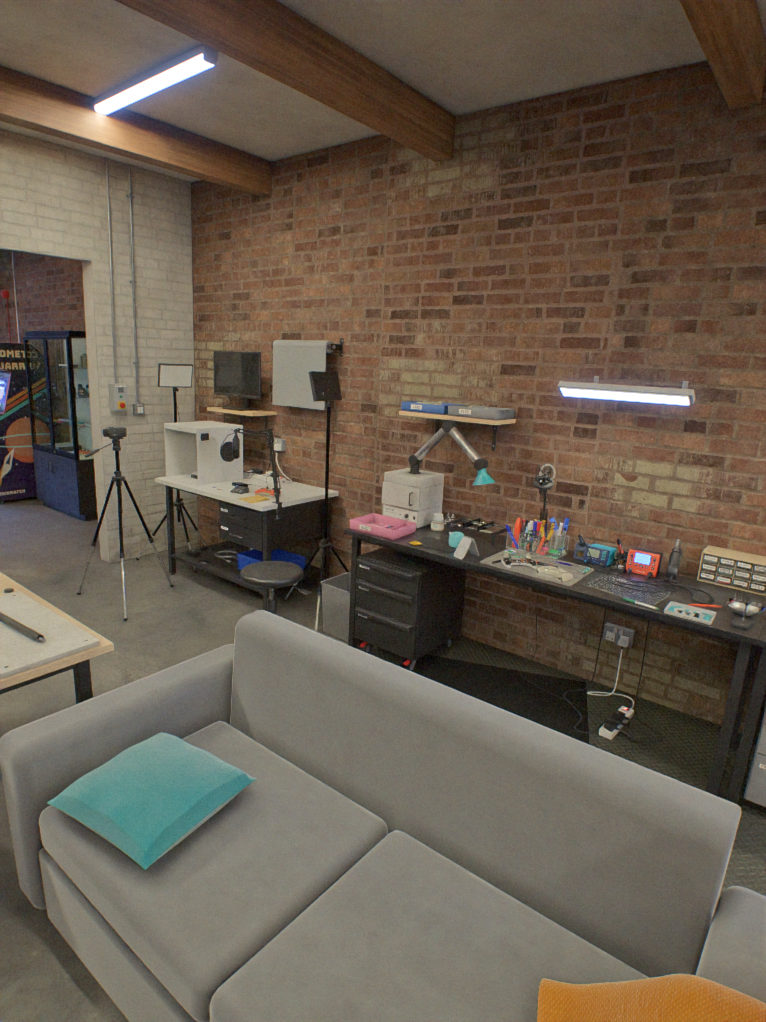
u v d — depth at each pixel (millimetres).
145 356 4695
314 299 4098
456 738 1485
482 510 3552
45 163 3866
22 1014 1462
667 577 2685
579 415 3098
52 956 1621
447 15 2283
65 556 4904
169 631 3658
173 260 4721
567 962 1204
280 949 1209
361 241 3773
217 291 4715
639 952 1238
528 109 2990
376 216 3672
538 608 3427
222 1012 1089
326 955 1201
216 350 4842
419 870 1424
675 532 2897
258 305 4451
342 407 4099
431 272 3499
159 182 4503
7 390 6275
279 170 4103
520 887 1405
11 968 1577
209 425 4332
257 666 1940
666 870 1192
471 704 1541
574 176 2911
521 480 3363
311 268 4069
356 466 4108
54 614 2050
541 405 3218
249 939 1232
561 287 3043
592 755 1350
